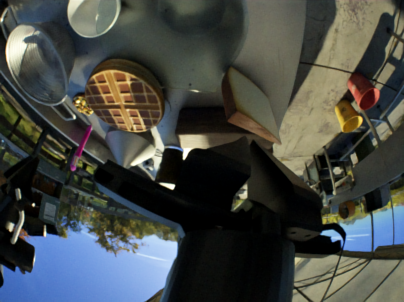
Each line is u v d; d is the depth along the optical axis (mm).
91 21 105
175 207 70
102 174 71
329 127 1420
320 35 562
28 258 71
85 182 5793
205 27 150
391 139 494
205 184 69
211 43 173
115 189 63
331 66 746
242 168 60
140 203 67
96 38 143
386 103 713
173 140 420
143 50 181
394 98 435
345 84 831
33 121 1490
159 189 58
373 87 518
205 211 59
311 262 2399
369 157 824
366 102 715
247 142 106
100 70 170
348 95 920
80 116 319
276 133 199
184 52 188
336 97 1002
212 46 177
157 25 145
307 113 1303
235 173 60
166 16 133
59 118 275
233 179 62
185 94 268
